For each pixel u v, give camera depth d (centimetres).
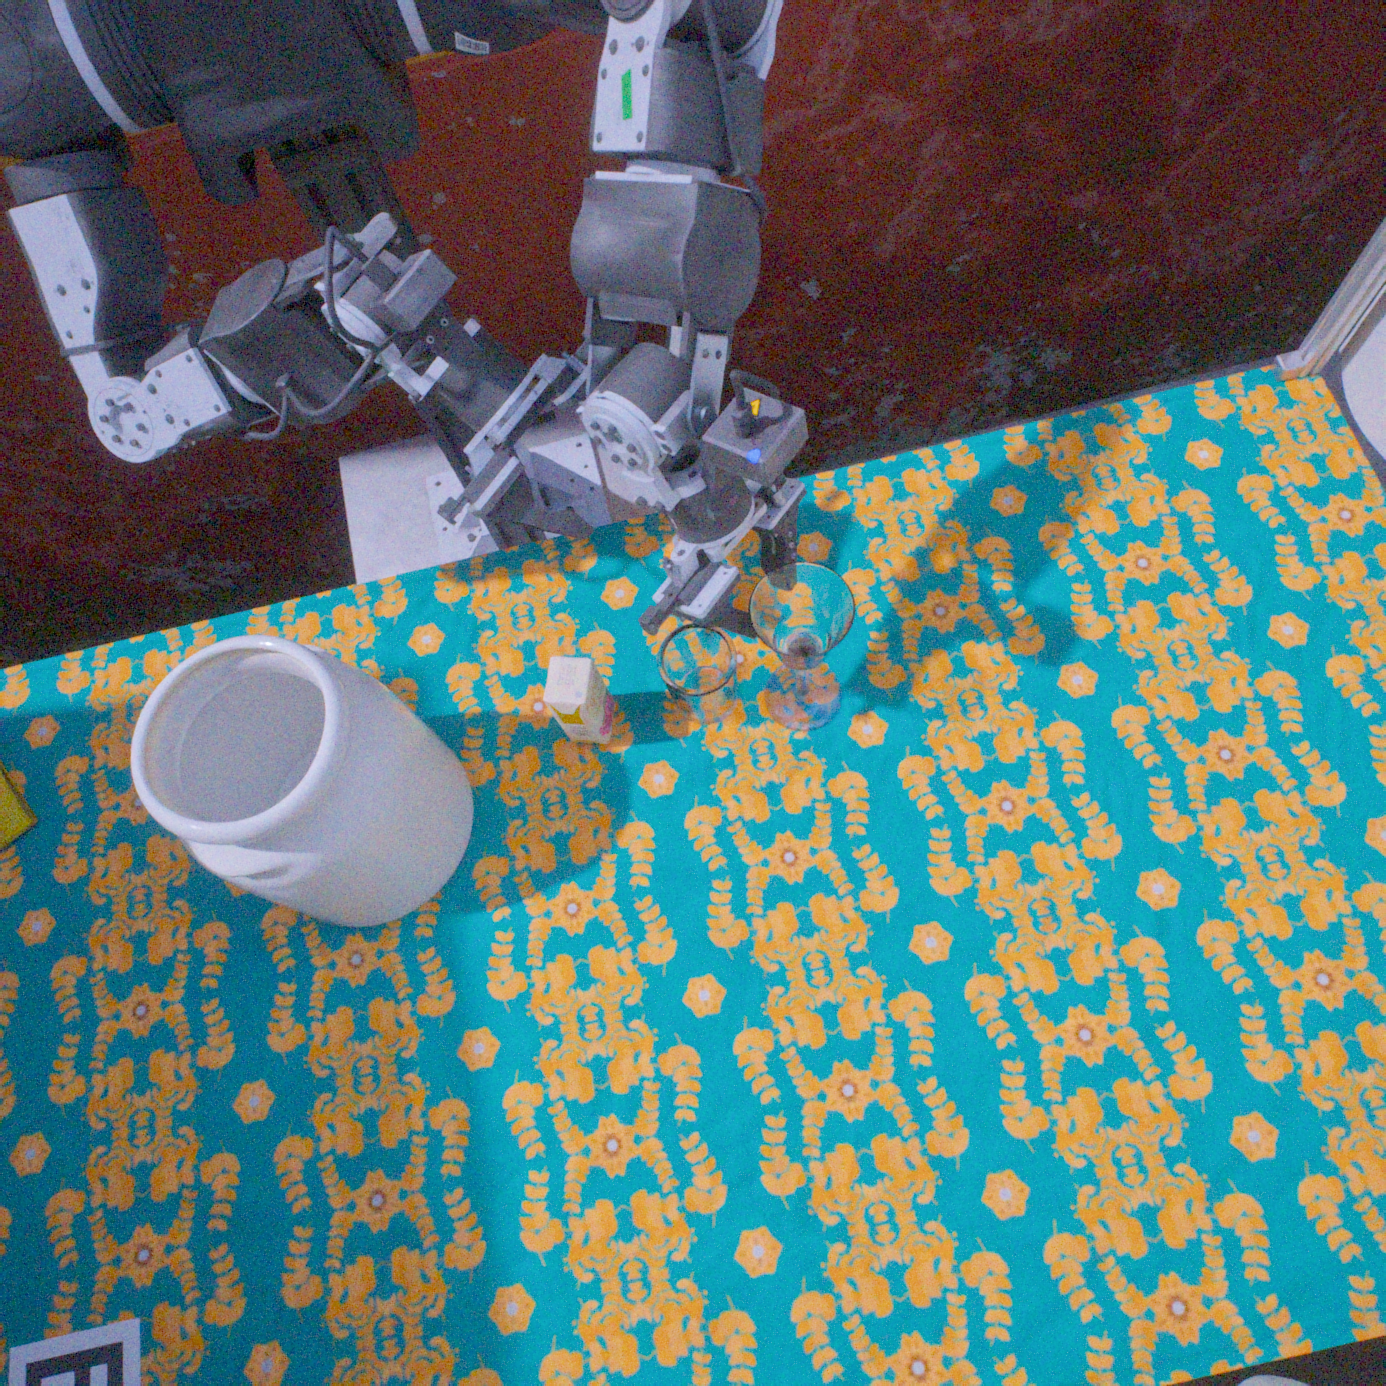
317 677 67.3
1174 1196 72.1
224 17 61.3
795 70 111.7
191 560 167.2
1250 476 91.6
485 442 70.1
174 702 69.4
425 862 79.5
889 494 94.3
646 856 84.3
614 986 80.9
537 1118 77.9
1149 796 82.3
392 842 73.4
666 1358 71.5
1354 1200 71.0
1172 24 117.2
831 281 142.4
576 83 107.2
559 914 83.3
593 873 84.3
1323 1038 74.8
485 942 83.1
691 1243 73.9
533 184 117.2
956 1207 73.1
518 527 123.4
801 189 126.6
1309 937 77.4
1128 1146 73.5
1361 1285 69.2
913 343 158.8
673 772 86.7
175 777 68.8
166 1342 74.8
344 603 95.6
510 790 87.5
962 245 141.8
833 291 144.3
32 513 148.3
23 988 85.3
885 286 145.8
